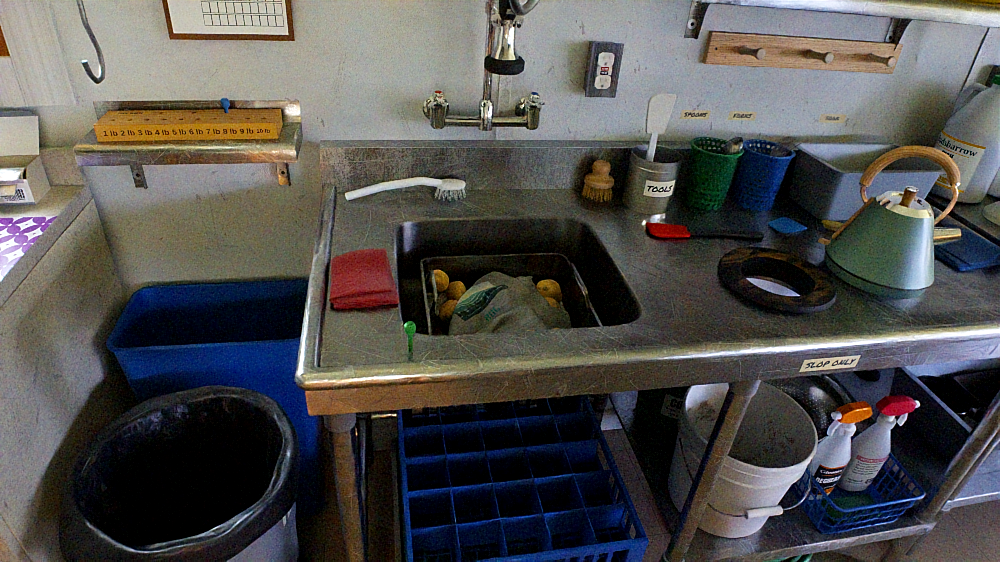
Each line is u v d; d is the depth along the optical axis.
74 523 0.934
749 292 1.059
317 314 0.913
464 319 1.116
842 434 1.366
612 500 1.425
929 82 1.479
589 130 1.391
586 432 1.601
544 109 1.344
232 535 0.948
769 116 1.453
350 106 1.263
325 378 0.803
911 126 1.543
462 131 1.338
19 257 0.977
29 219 1.082
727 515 1.270
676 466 1.402
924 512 1.430
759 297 1.048
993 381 1.873
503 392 0.888
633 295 1.055
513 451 1.458
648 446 1.594
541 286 1.184
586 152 1.366
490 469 1.480
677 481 1.403
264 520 1.002
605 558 1.267
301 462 1.487
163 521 1.250
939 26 1.398
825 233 1.311
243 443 1.243
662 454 1.574
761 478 1.227
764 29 1.329
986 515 1.767
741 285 1.076
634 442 1.603
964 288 1.154
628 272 1.113
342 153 1.265
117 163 1.108
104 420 1.254
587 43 1.279
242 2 1.100
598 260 1.217
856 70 1.408
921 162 1.401
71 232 1.151
